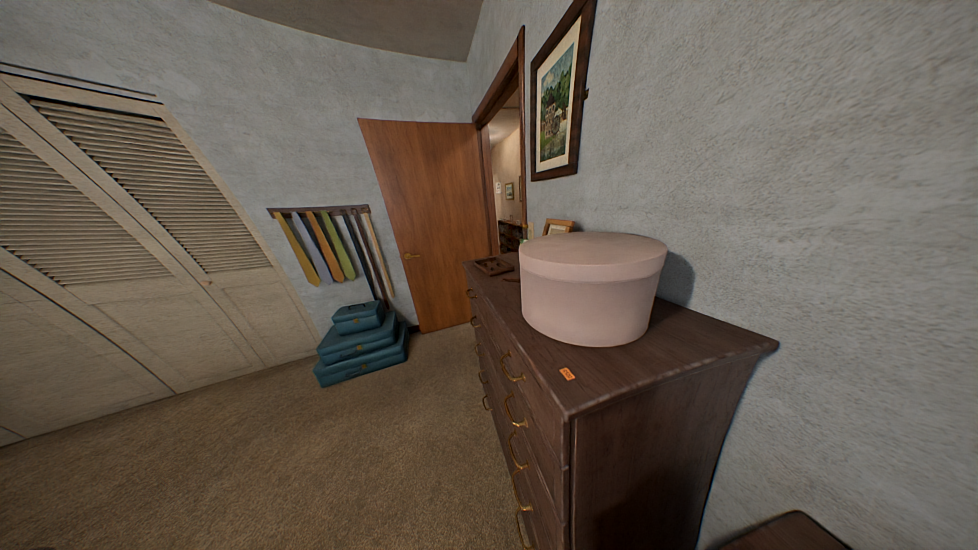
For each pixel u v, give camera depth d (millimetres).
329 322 2168
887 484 435
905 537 445
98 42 1437
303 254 1842
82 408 1951
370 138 1693
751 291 475
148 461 1616
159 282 1787
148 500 1424
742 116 452
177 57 1485
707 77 488
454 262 2239
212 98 1544
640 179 624
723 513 658
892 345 388
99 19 1422
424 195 1934
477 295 924
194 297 1865
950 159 342
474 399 1607
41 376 1840
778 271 443
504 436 1006
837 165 387
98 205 1616
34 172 1561
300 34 1556
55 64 1437
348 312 1906
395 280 2225
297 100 1624
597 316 424
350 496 1213
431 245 2103
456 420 1477
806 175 405
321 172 1768
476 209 2124
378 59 1675
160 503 1398
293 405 1772
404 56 1710
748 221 459
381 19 1442
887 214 368
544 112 960
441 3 1356
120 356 1888
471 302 1159
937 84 344
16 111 1482
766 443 529
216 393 2026
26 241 1630
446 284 2296
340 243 1892
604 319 425
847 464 456
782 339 460
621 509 530
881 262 376
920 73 349
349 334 1934
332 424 1574
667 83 545
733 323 510
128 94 1510
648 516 589
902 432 408
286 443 1515
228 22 1488
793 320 444
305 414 1681
